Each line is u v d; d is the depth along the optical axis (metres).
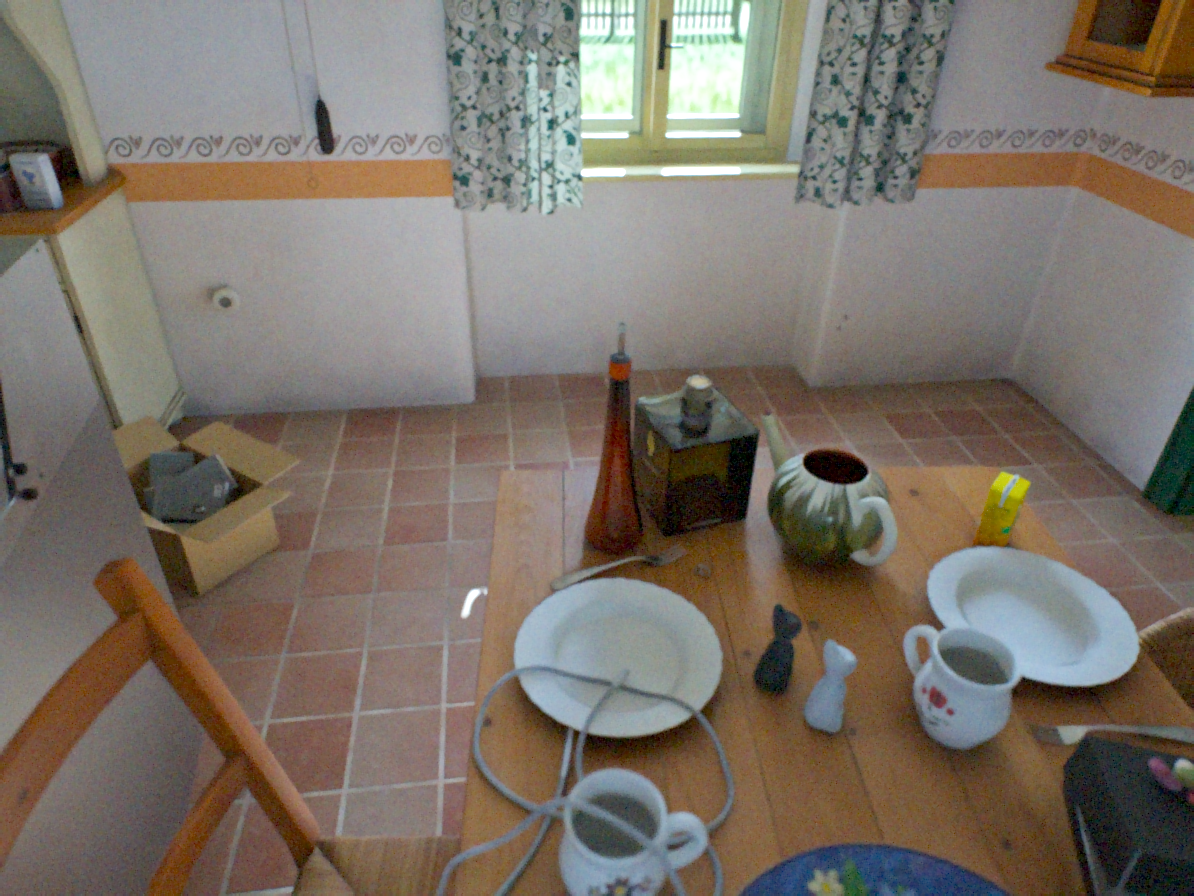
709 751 0.890
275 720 1.834
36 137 2.370
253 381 2.888
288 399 2.943
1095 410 2.843
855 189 2.667
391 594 2.179
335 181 2.554
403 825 1.627
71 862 1.037
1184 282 2.449
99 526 1.227
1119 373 2.724
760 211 2.993
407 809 1.657
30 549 1.017
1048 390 3.080
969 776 0.870
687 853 0.745
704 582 1.117
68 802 1.046
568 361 3.229
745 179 2.771
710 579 1.123
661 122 2.770
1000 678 0.896
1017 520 1.248
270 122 2.440
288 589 2.188
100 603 1.202
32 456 1.046
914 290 3.027
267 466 2.288
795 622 0.905
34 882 0.947
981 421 3.003
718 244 3.042
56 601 1.070
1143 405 2.630
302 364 2.876
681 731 0.911
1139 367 2.638
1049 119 2.739
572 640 1.016
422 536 2.385
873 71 2.486
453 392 3.013
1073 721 0.933
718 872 0.771
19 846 0.924
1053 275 3.019
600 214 2.923
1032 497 2.607
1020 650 1.017
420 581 2.224
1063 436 2.925
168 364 2.756
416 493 2.562
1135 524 2.499
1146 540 2.434
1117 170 2.685
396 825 1.627
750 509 1.258
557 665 0.981
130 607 0.859
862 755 0.889
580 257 3.001
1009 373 3.285
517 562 1.144
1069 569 1.116
